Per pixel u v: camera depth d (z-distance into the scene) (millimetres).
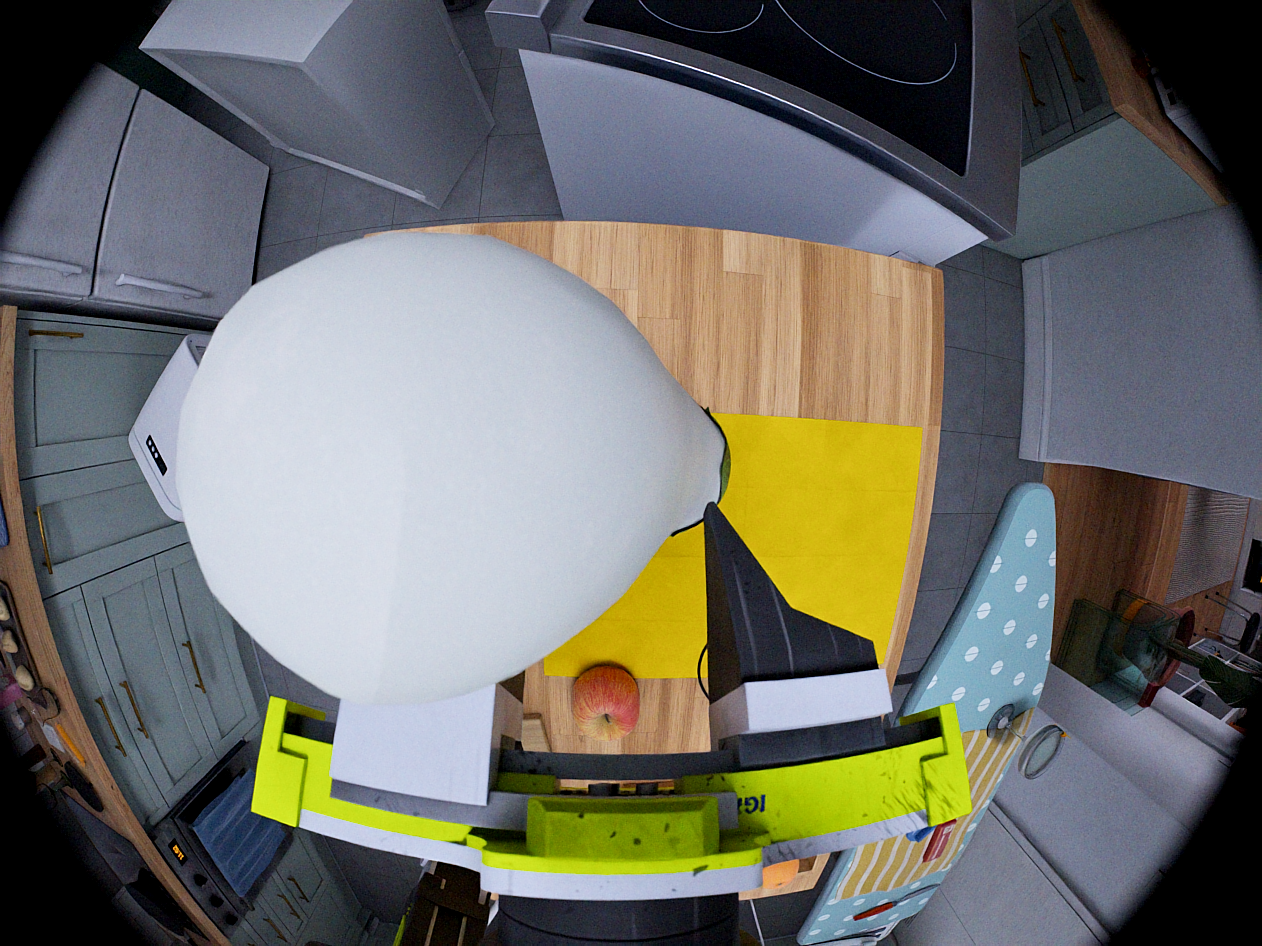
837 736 95
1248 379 458
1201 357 606
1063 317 1137
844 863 608
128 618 806
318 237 1222
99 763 553
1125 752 781
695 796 81
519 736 116
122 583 796
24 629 470
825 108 391
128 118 504
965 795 82
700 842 65
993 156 397
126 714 718
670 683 490
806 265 425
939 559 1453
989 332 1330
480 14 1103
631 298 427
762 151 505
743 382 442
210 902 726
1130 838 574
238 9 429
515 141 1202
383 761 79
